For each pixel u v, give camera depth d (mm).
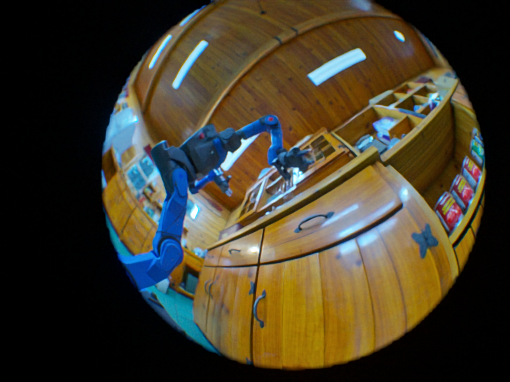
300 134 2084
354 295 123
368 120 1109
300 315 138
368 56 1105
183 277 1005
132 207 528
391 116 796
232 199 2993
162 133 1787
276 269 285
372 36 735
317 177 910
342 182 378
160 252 176
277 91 1657
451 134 197
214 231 2354
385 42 720
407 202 184
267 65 1376
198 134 531
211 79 1379
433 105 196
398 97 814
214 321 155
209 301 288
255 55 1134
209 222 2378
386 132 760
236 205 3120
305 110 1844
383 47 841
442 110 158
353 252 195
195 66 1095
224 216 2857
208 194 2783
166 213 293
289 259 304
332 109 1813
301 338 77
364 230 221
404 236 137
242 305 219
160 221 277
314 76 1447
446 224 100
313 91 1653
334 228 271
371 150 329
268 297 216
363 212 243
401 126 624
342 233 246
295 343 65
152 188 1329
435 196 342
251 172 2524
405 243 127
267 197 1406
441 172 344
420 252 90
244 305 217
